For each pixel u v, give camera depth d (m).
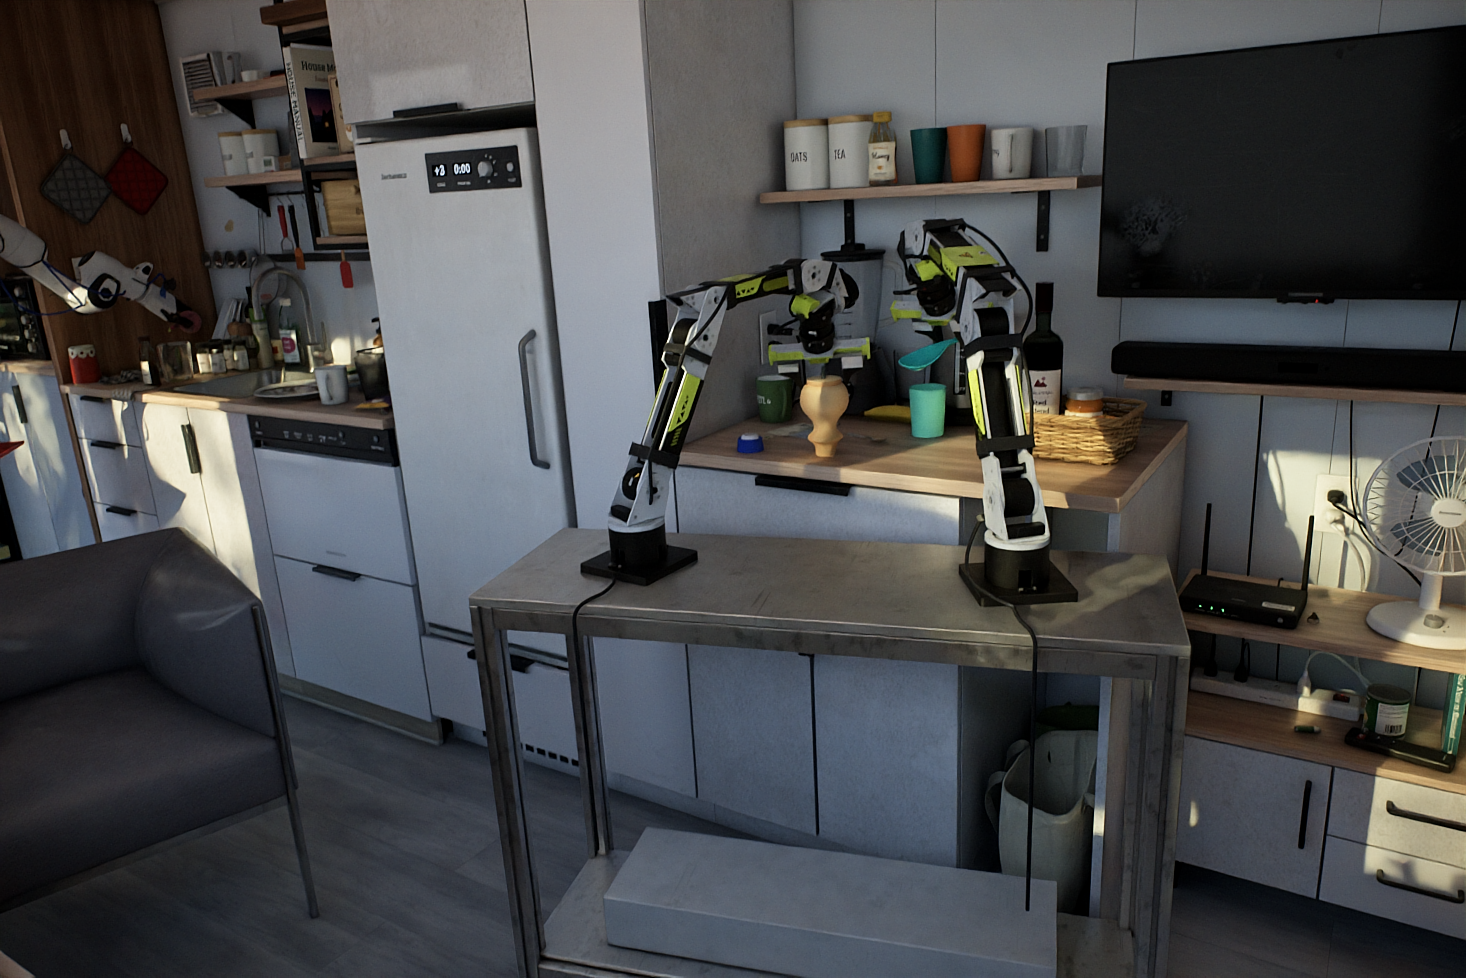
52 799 1.881
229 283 3.791
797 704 2.146
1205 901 2.109
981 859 2.169
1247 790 1.964
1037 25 2.095
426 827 2.507
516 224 2.200
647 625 1.576
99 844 1.911
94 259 3.233
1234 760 1.962
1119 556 1.669
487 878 2.306
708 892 1.833
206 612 2.080
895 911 1.759
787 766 2.205
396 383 2.543
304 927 2.182
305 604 3.032
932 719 1.979
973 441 2.067
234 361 3.545
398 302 2.462
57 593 2.280
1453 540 1.943
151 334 3.689
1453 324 1.856
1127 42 2.016
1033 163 2.169
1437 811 1.796
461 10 2.138
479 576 2.568
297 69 2.935
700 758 2.336
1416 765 1.828
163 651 2.154
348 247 3.030
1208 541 2.049
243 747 2.058
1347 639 1.824
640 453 1.694
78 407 3.450
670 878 1.876
